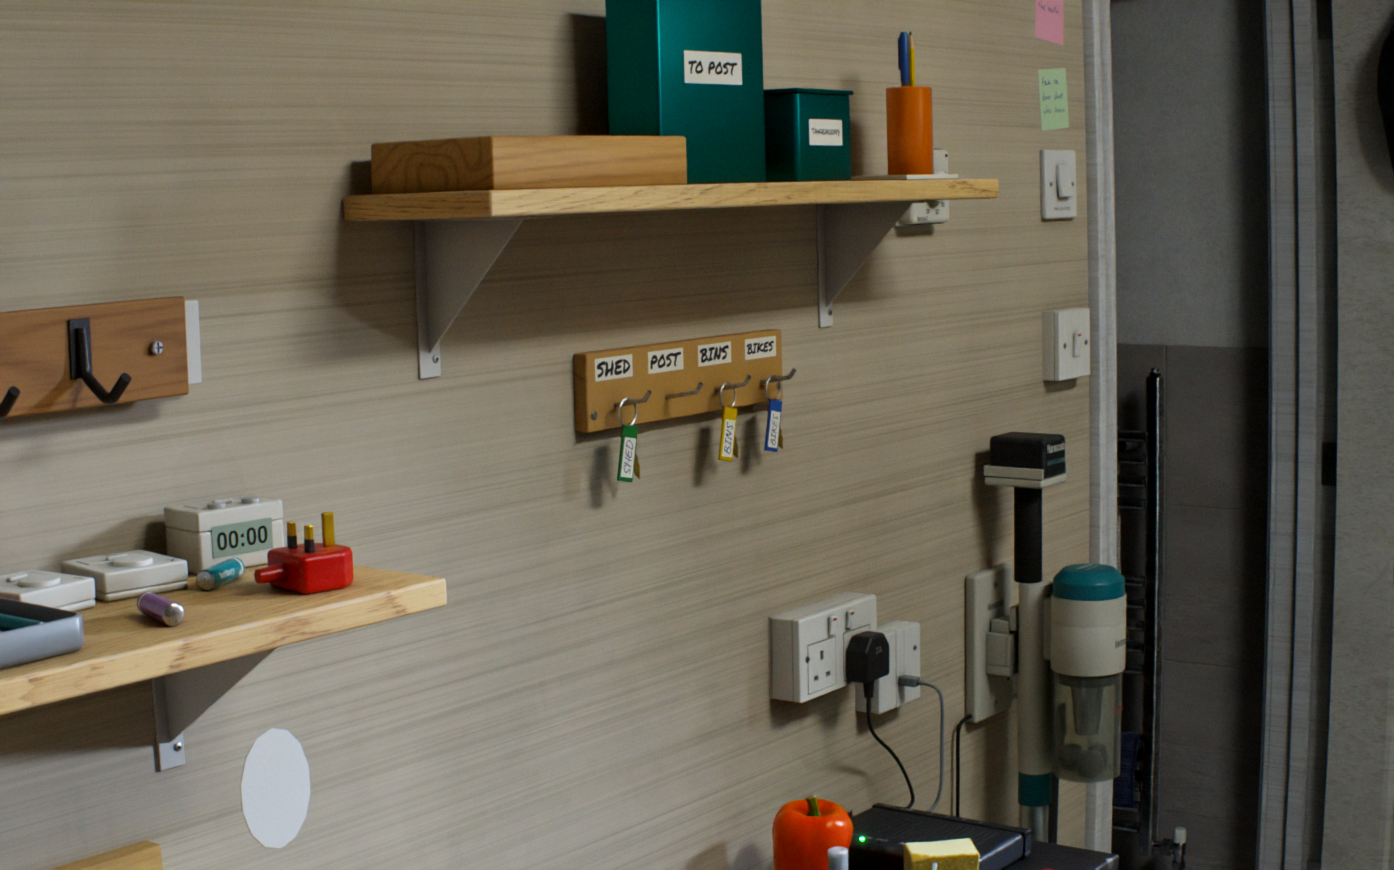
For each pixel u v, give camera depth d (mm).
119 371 1350
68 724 1358
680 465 1904
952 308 2295
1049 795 2356
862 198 1839
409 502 1621
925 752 2299
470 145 1475
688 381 1882
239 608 1267
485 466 1690
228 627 1211
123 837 1399
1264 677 3539
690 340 1884
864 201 1844
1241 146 3557
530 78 1709
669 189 1612
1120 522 3785
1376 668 3352
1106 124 2565
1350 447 3342
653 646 1885
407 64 1592
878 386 2176
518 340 1715
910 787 2183
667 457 1887
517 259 1709
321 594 1309
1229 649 3670
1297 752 3492
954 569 2328
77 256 1348
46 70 1315
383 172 1532
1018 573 2335
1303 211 3383
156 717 1419
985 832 2044
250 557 1408
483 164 1469
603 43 1783
